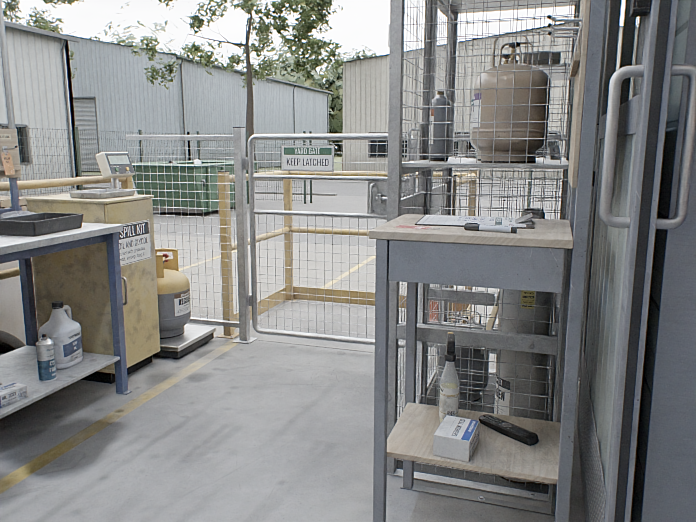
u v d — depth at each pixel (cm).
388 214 206.1
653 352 142.0
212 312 662.5
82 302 301.8
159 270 344.5
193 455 236.1
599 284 195.0
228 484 216.1
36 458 234.4
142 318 318.3
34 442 247.0
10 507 203.4
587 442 200.6
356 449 240.8
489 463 167.8
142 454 237.0
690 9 123.5
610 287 164.6
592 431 185.0
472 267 154.5
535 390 209.5
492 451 174.3
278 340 374.2
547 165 192.1
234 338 377.9
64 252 300.0
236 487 214.2
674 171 128.9
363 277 839.4
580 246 145.9
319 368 327.5
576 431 257.0
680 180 124.2
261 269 891.5
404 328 211.2
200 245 1102.0
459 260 155.2
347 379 312.3
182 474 222.7
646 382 149.7
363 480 218.7
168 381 309.4
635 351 128.9
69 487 214.7
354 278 832.9
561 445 155.3
